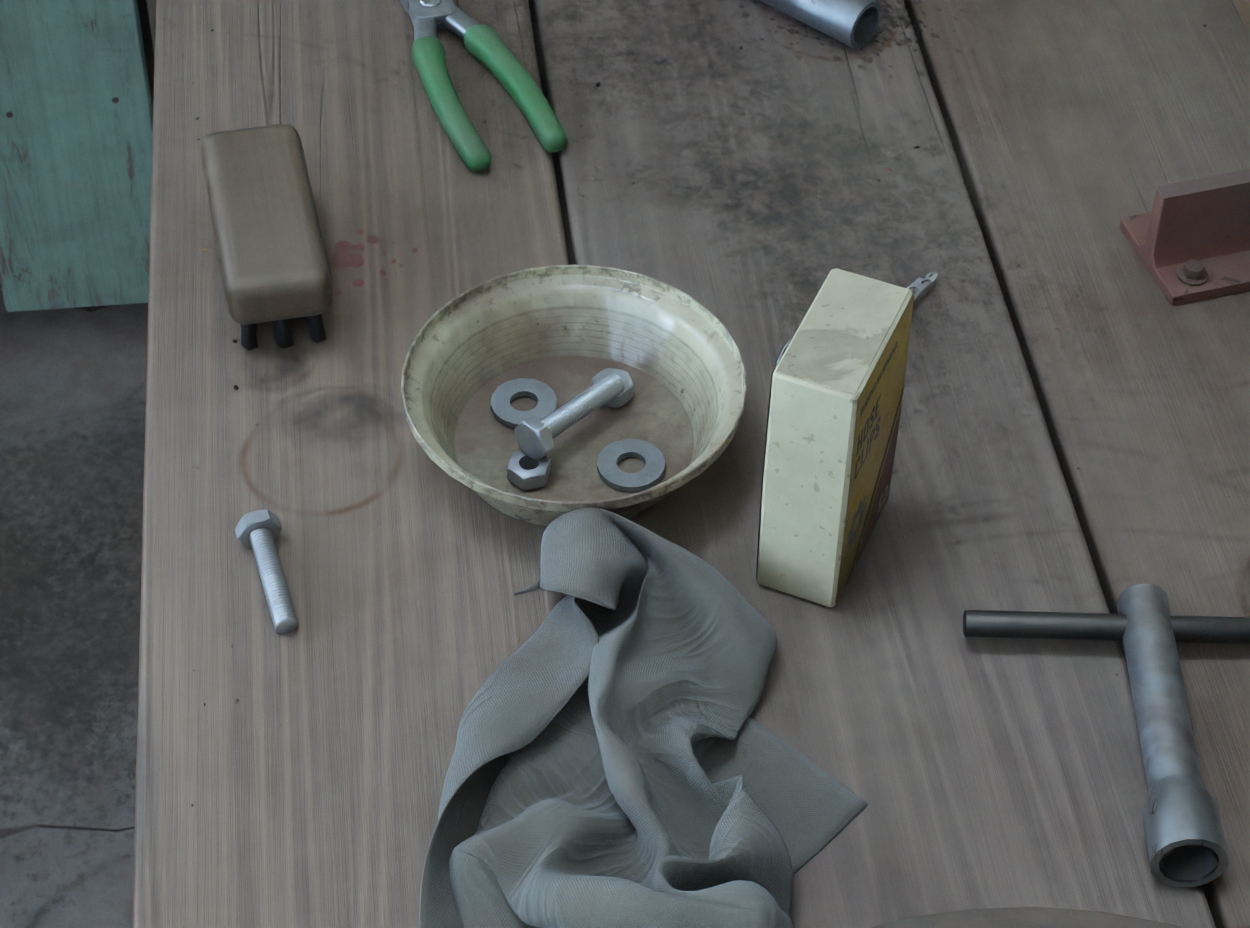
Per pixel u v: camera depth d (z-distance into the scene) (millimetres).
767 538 1034
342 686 1015
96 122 2235
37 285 2356
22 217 2298
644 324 1138
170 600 1046
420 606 1046
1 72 2186
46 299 2369
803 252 1211
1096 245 1218
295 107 1286
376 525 1079
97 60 2189
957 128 1283
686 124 1281
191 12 1344
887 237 1220
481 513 1085
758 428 1124
